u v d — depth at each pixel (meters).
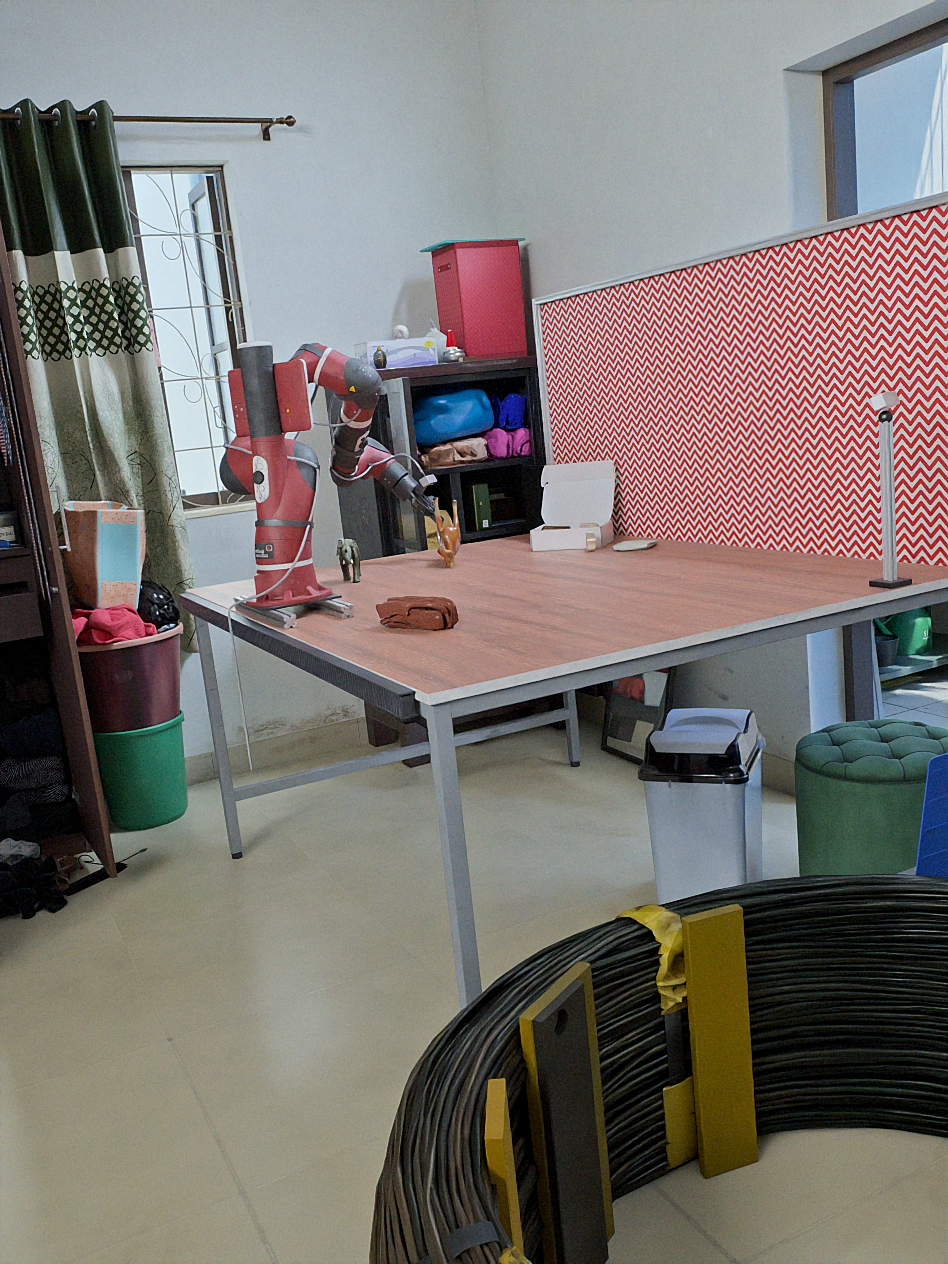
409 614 2.410
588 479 3.564
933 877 1.904
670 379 3.230
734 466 3.052
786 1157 1.938
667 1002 1.847
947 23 2.767
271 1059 2.401
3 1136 2.233
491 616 2.464
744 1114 1.906
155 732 3.827
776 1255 1.727
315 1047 2.428
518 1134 1.626
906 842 2.588
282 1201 1.961
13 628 3.325
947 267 2.348
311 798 4.028
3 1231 1.962
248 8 4.046
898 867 2.604
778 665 3.530
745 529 3.059
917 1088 1.927
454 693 1.874
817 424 2.753
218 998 2.682
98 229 3.889
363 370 3.034
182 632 3.986
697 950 1.824
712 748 2.671
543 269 4.327
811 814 2.724
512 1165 1.435
